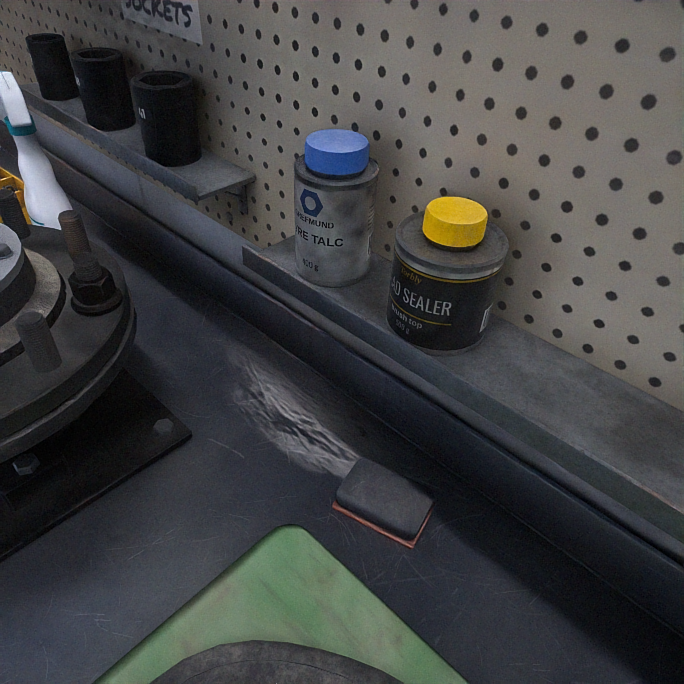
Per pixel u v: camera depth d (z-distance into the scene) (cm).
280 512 55.8
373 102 46.4
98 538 53.0
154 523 54.4
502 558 53.0
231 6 53.0
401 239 40.2
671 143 32.8
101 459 58.4
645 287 37.7
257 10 50.9
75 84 78.3
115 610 48.1
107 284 50.7
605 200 36.9
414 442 62.9
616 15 31.8
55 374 45.1
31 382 44.3
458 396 40.5
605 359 42.3
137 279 85.3
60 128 95.5
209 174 61.9
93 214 99.7
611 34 32.4
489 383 41.2
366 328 44.4
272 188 61.5
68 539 52.8
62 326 49.7
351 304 48.0
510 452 58.2
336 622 47.4
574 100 35.4
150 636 46.2
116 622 47.3
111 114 68.8
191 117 61.0
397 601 49.5
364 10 43.1
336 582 50.0
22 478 52.4
